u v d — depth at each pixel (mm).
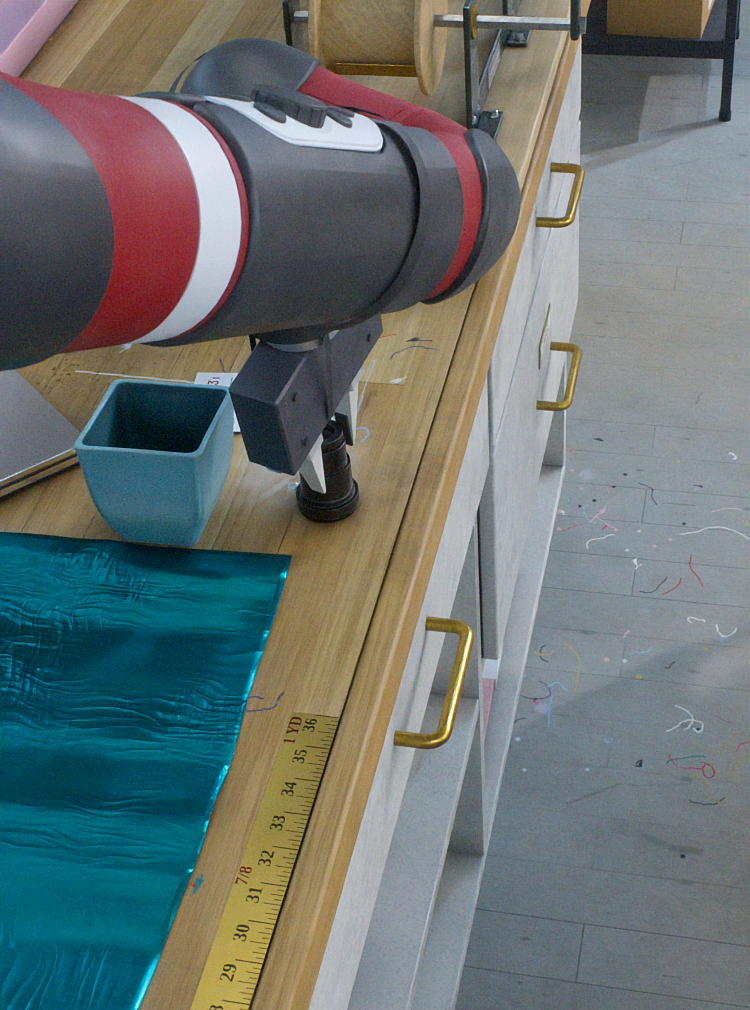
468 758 1821
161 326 587
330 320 709
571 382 1914
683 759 2168
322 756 983
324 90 852
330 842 932
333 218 642
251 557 1125
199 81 862
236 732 1001
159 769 982
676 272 3085
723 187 3320
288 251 617
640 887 2015
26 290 499
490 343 1340
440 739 1186
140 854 934
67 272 510
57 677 1048
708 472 2623
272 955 876
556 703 2262
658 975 1917
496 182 788
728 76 3474
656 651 2325
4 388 1274
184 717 1014
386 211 681
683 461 2649
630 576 2449
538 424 1926
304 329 971
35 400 1259
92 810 961
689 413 2746
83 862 932
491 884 2035
